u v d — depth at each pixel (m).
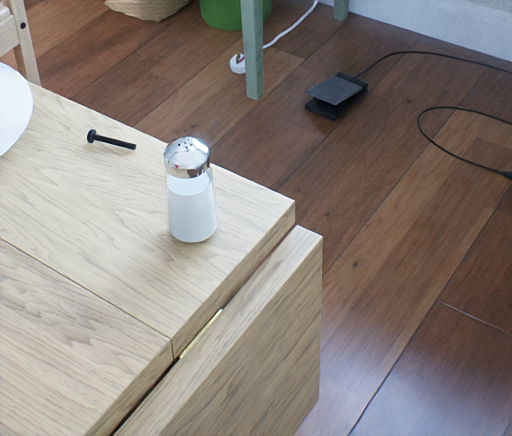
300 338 0.737
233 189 0.719
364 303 1.547
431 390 1.400
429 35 2.215
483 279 1.576
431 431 1.343
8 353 0.599
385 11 2.260
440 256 1.626
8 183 0.739
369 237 1.673
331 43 2.213
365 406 1.383
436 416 1.363
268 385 0.709
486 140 1.883
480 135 1.897
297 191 1.786
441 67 2.106
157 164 0.749
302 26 2.285
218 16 2.271
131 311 0.623
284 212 0.695
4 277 0.655
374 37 2.225
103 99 2.073
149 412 0.586
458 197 1.748
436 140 1.892
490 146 1.867
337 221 1.712
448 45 2.179
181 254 0.664
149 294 0.634
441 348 1.463
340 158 1.860
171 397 0.594
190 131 1.959
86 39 2.288
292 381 0.754
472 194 1.753
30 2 2.459
